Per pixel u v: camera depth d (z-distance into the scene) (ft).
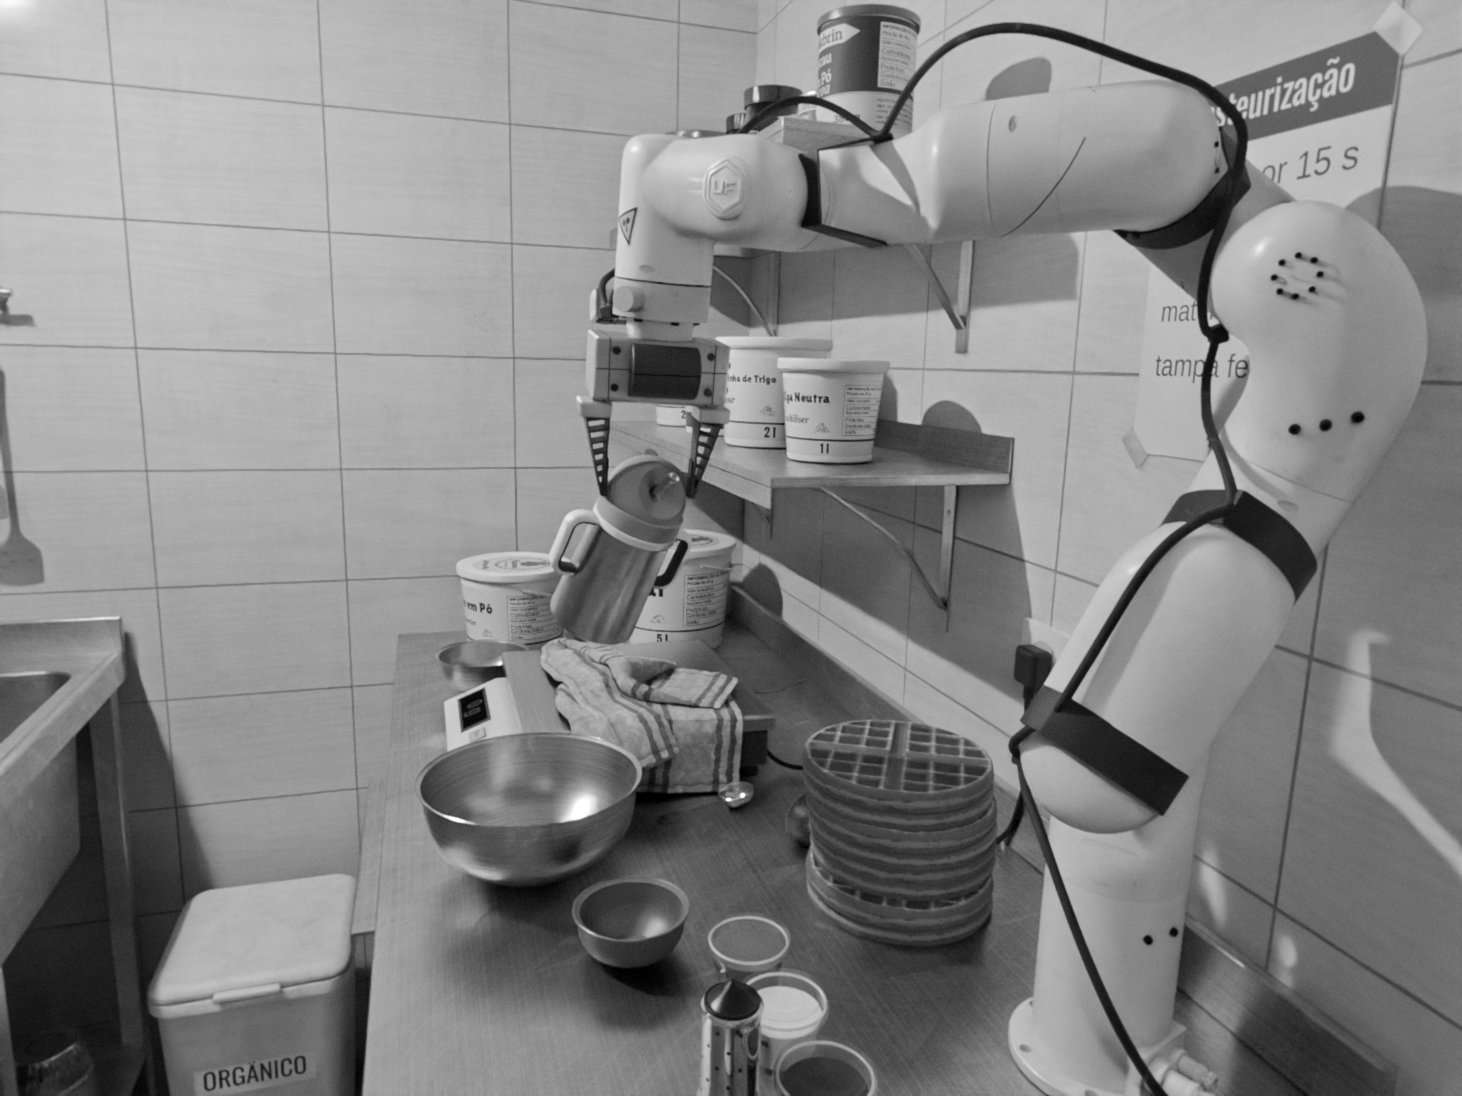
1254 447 1.850
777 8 5.467
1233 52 2.450
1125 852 2.095
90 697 4.725
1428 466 2.009
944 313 3.838
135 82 4.884
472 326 5.598
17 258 4.867
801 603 5.411
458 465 5.717
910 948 2.756
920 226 2.213
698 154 2.189
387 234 5.370
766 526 5.892
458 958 2.655
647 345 2.410
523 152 5.510
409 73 5.258
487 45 5.351
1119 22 2.840
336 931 5.069
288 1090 4.867
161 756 5.506
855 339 4.629
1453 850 1.985
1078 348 3.064
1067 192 1.893
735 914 2.903
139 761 5.475
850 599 4.781
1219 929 2.588
